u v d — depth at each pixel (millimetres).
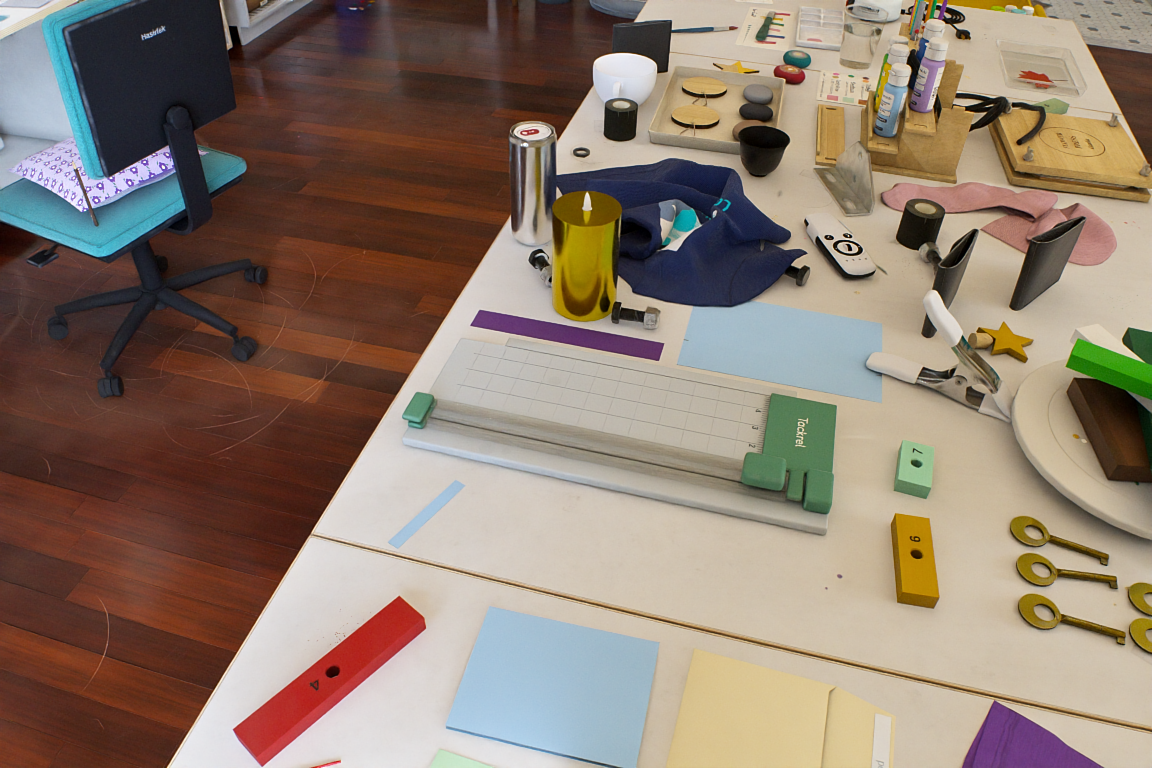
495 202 2861
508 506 782
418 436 829
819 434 833
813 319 996
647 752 614
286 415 2096
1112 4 4639
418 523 765
